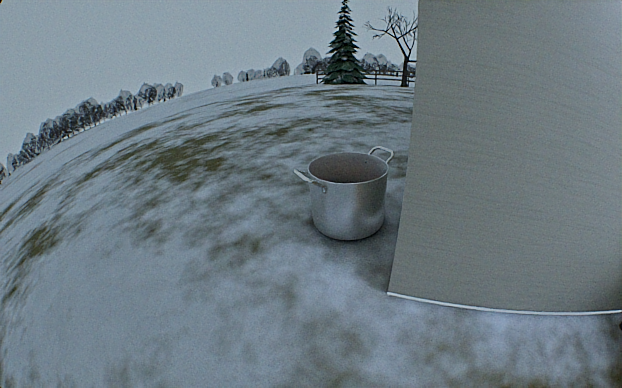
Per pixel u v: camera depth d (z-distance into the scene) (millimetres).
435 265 640
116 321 478
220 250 929
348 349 585
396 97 6823
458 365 512
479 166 463
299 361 541
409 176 532
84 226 915
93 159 2584
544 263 513
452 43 359
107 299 541
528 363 457
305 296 756
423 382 480
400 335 625
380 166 1106
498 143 424
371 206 949
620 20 149
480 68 365
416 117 460
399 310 709
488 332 594
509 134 406
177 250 893
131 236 927
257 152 2095
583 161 356
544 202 440
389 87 12198
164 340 498
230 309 672
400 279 713
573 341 460
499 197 479
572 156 364
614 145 298
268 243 994
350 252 962
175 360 451
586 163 354
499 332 585
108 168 1994
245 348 554
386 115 3782
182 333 544
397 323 664
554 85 317
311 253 951
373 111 4125
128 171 1828
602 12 170
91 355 297
